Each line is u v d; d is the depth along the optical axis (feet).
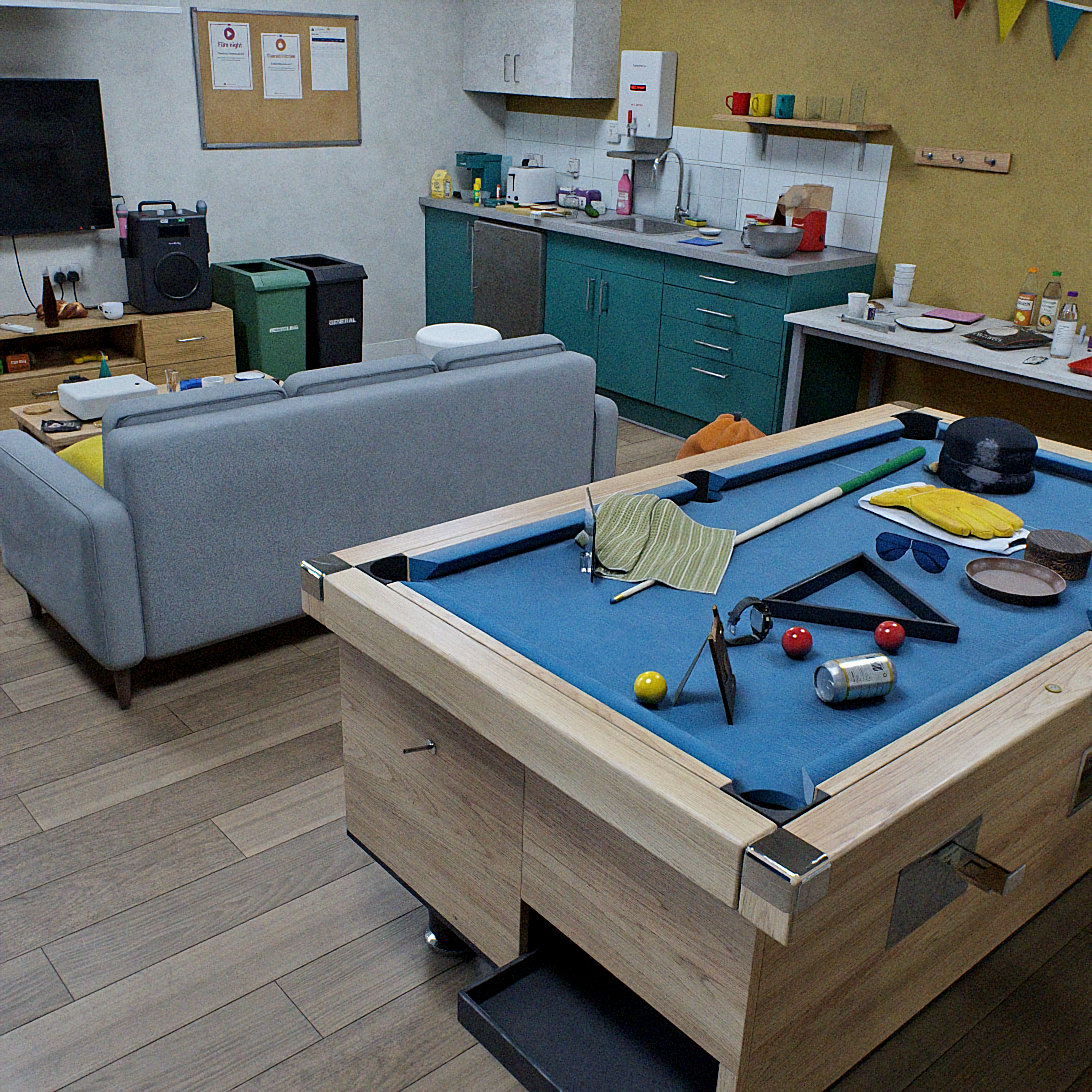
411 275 21.915
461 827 6.372
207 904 8.083
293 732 10.138
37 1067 6.761
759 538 7.793
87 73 17.135
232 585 10.499
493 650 5.938
